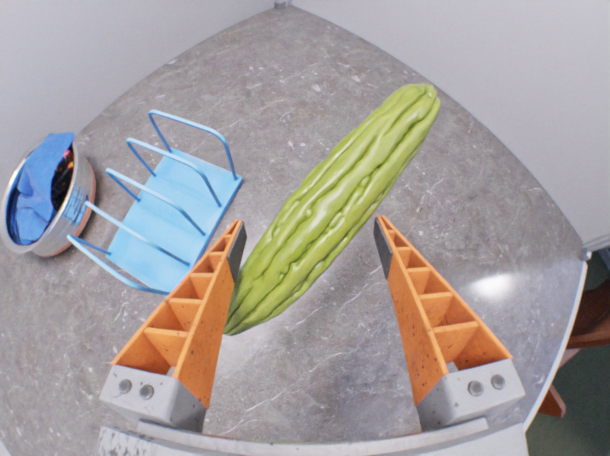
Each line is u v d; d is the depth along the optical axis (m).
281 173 0.495
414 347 0.077
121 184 0.371
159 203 0.440
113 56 0.433
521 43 0.353
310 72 0.587
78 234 0.401
